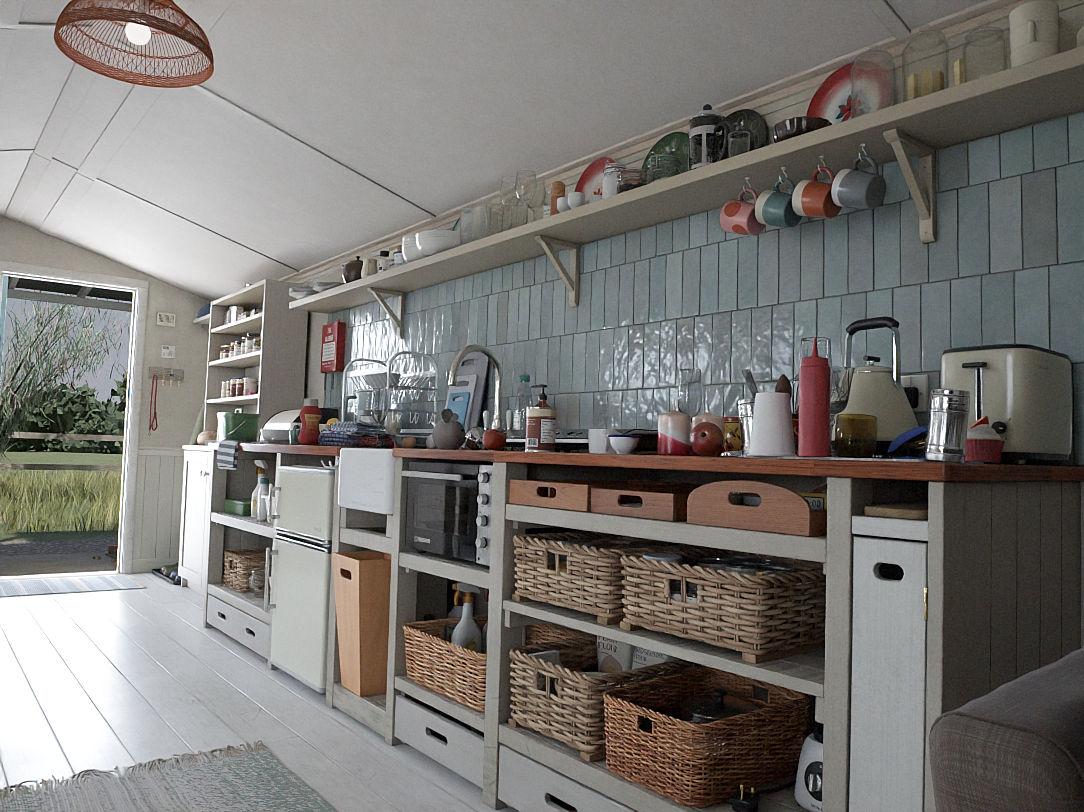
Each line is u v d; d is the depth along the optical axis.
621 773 1.728
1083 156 1.610
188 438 5.758
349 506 2.748
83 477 13.780
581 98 2.463
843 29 1.932
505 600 2.067
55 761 2.231
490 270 3.241
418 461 2.506
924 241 1.851
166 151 3.564
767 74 2.154
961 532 1.253
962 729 0.728
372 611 2.665
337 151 3.180
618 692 1.828
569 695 1.879
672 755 1.619
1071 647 1.534
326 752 2.396
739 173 2.065
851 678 1.328
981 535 1.303
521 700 2.021
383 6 2.270
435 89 2.606
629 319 2.608
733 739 1.634
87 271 5.386
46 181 4.302
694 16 2.017
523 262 3.073
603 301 2.709
